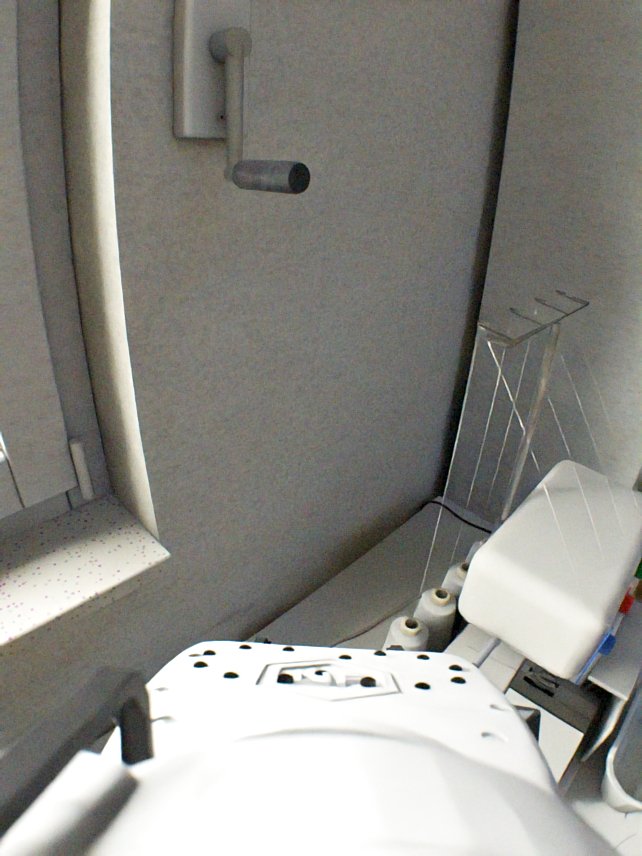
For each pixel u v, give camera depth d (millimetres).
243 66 333
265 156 440
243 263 473
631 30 501
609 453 740
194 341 466
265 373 554
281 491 657
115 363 449
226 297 474
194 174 396
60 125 383
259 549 669
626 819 434
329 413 670
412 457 911
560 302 724
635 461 711
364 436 758
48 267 431
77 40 328
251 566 670
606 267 655
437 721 93
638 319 645
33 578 453
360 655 151
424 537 889
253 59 385
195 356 474
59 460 493
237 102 342
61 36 347
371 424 760
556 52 583
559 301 724
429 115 586
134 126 339
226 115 347
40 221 408
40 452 472
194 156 388
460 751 79
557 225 685
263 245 482
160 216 389
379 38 474
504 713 101
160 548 512
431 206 665
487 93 662
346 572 806
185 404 487
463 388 968
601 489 551
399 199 608
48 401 461
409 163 595
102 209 374
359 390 702
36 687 458
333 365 638
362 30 453
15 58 313
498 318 810
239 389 534
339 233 554
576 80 582
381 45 480
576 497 537
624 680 488
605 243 643
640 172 573
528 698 503
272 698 103
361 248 592
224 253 452
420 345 781
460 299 825
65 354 479
